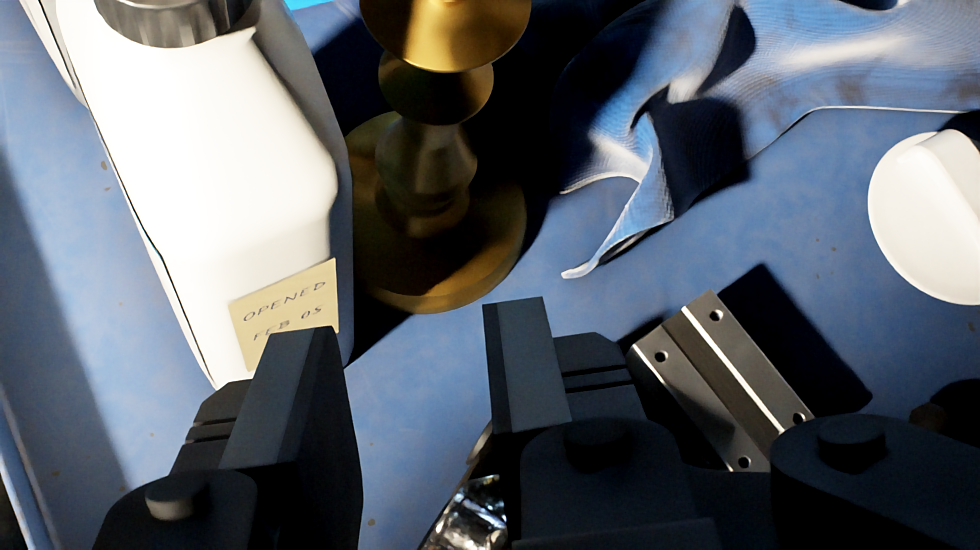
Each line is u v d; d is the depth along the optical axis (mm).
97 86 312
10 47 513
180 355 472
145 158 309
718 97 519
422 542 399
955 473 82
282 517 101
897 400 495
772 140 529
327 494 116
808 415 459
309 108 317
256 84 304
